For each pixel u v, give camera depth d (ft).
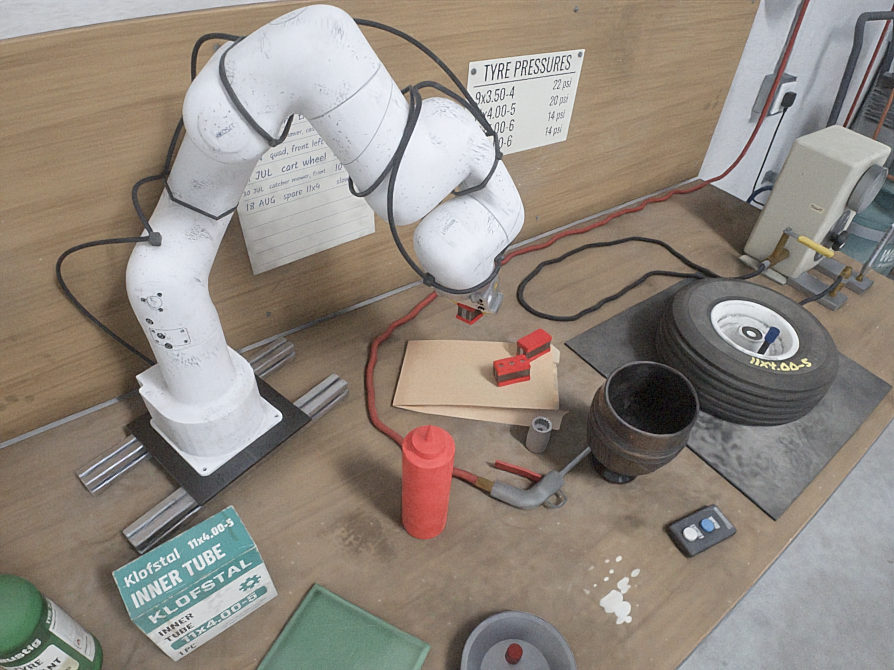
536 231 3.810
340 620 1.853
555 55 2.943
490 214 1.748
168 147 2.039
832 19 4.794
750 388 2.459
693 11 3.415
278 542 2.079
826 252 3.172
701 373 2.583
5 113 1.642
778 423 2.569
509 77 2.846
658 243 3.869
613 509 2.278
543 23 2.765
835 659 4.319
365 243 2.940
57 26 1.650
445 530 2.166
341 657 1.762
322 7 1.299
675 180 4.583
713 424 2.636
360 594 1.953
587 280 3.493
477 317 2.416
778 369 2.479
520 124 3.100
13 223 1.846
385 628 1.844
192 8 1.867
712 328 2.719
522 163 3.311
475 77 2.716
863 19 4.503
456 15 2.444
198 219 1.898
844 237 3.471
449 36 2.490
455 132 1.549
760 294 2.930
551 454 2.473
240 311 2.704
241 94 1.332
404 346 2.940
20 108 1.662
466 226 1.718
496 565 2.068
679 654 1.845
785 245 3.551
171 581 1.542
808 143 3.204
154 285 1.672
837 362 2.575
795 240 3.482
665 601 1.989
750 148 5.295
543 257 3.656
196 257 1.794
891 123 4.707
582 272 3.556
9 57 1.562
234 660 1.748
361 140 1.437
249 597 1.803
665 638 1.886
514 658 1.748
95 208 2.000
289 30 1.267
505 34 2.668
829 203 3.219
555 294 3.362
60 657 1.467
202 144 1.400
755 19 4.026
